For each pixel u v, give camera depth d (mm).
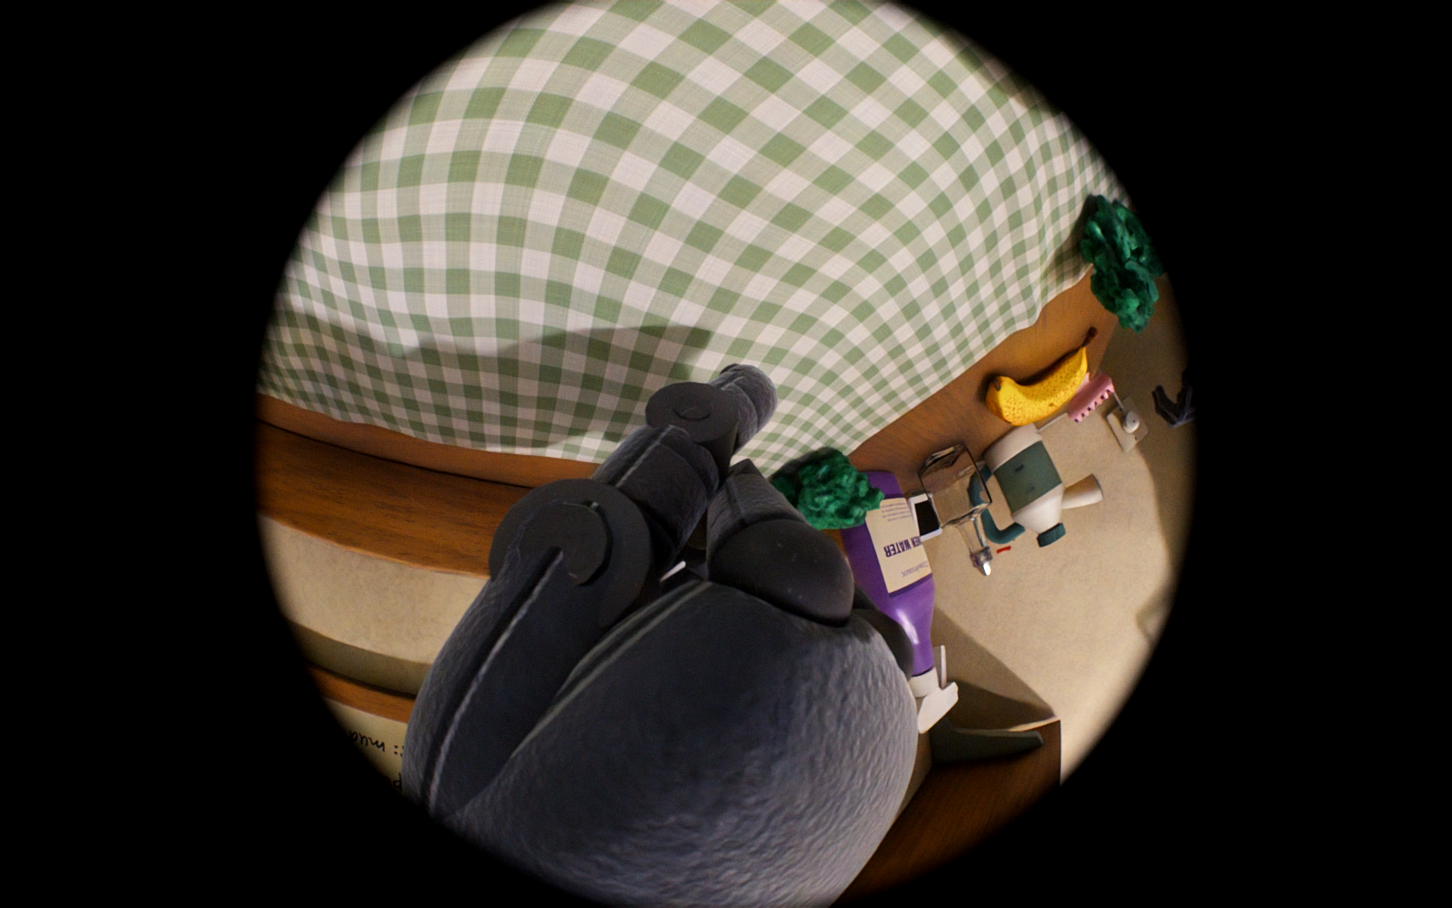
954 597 462
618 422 148
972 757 222
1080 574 250
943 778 217
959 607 446
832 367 143
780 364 135
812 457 231
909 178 61
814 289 102
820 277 97
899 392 172
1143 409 166
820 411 176
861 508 188
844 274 96
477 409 115
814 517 207
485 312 77
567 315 91
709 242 80
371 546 91
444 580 137
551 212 59
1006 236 74
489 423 124
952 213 70
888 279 99
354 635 63
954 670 401
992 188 56
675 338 111
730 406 58
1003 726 247
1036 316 111
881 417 195
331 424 76
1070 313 114
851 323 119
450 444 128
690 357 122
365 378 71
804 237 82
